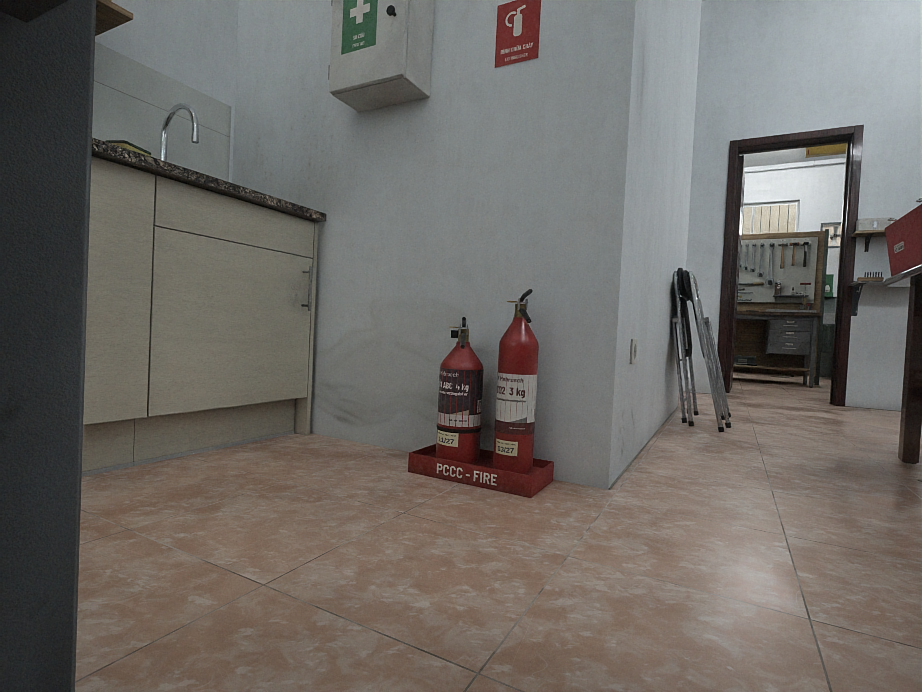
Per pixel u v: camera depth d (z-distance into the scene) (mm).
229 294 1613
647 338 1961
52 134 159
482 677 628
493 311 1610
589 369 1463
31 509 160
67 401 167
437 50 1713
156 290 1407
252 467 1484
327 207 1951
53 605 167
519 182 1569
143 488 1257
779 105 4081
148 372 1408
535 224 1543
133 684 587
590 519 1194
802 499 1434
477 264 1638
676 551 1035
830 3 3922
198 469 1439
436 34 1715
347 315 1901
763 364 6305
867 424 2976
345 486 1350
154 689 581
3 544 154
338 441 1873
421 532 1068
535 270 1543
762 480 1617
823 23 3943
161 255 1414
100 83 1743
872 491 1551
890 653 720
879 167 3776
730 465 1797
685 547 1057
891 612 834
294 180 2037
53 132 160
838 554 1060
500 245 1599
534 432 1543
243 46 2186
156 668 616
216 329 1579
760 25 4146
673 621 775
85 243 170
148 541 962
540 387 1534
